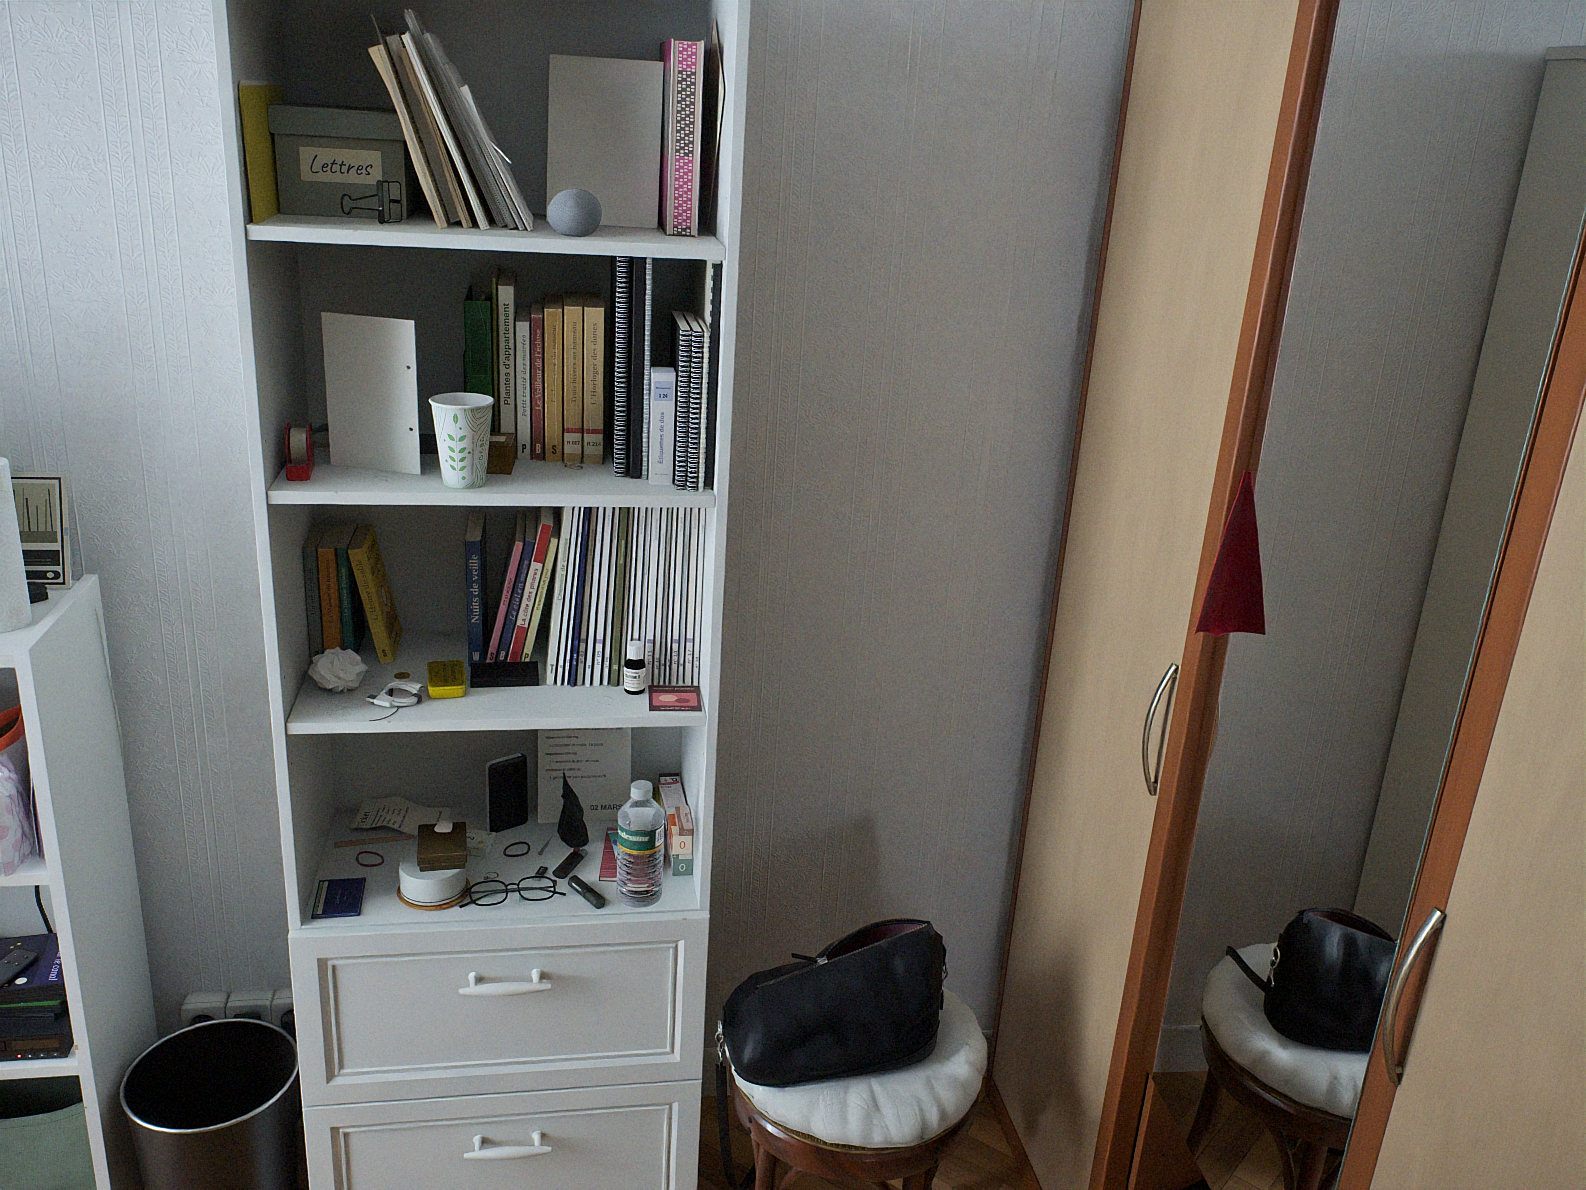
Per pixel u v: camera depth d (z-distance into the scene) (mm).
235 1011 2233
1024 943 2343
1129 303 1911
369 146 1643
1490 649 1174
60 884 1799
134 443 1919
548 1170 2061
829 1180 2325
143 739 2079
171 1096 2108
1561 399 1091
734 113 1569
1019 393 2125
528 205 1870
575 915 1922
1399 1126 1305
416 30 1576
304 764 1881
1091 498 2047
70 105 1754
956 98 1946
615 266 1759
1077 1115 2108
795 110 1913
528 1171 2055
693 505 1735
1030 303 2075
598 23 1803
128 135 1778
